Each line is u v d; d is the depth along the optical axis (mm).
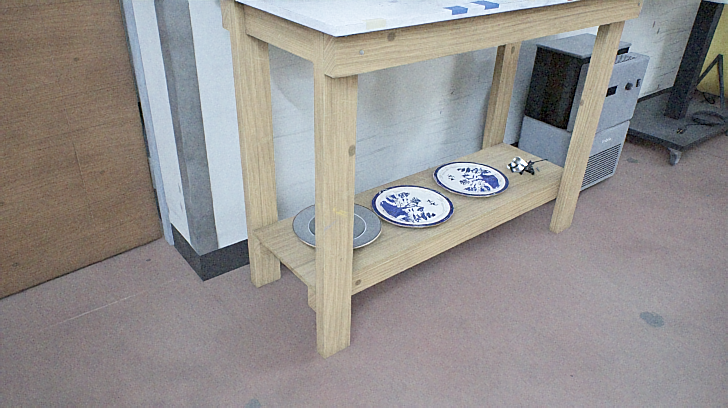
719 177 2550
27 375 1409
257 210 1611
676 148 2563
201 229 1668
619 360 1527
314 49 1090
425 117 2098
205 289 1727
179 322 1596
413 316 1653
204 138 1546
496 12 1232
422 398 1390
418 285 1782
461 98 2184
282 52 1591
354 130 1206
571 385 1443
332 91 1122
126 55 1618
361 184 2032
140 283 1742
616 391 1431
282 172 1777
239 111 1456
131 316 1610
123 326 1573
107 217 1778
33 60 1457
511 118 2462
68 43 1499
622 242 2045
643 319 1678
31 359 1455
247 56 1383
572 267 1897
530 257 1940
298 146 1773
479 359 1512
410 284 1785
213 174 1619
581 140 1885
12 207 1565
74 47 1513
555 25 1444
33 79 1474
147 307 1646
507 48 2023
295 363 1476
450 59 2049
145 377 1417
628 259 1951
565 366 1500
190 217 1660
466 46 1262
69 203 1674
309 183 1870
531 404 1385
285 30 1203
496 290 1774
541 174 2019
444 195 1823
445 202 1785
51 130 1556
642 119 2819
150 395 1368
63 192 1648
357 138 1921
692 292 1801
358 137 1922
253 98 1445
